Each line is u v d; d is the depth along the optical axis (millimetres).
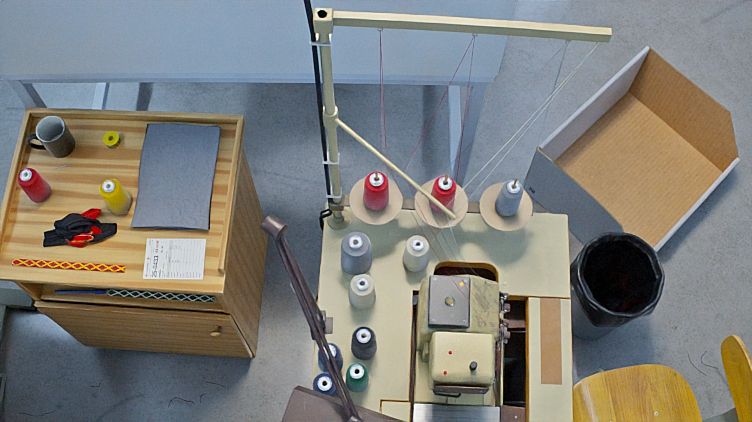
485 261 1986
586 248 2404
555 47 3157
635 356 2697
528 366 1893
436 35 1884
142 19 1826
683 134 2994
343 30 1870
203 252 2002
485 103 3054
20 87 2119
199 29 1865
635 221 2878
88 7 1779
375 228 2014
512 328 2022
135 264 1989
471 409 1850
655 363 2688
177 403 2613
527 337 1931
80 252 1998
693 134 2948
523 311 2034
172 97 3044
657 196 2917
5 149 2953
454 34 1879
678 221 2734
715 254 2840
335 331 1915
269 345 2693
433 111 3037
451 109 2791
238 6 1786
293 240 2835
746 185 2946
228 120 2121
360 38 1899
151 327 2323
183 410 2605
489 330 1782
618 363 2687
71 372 2643
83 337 2497
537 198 2885
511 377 2444
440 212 1882
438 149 2977
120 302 2200
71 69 2014
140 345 2543
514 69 3114
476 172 2945
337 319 1926
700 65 3144
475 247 2000
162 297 2204
